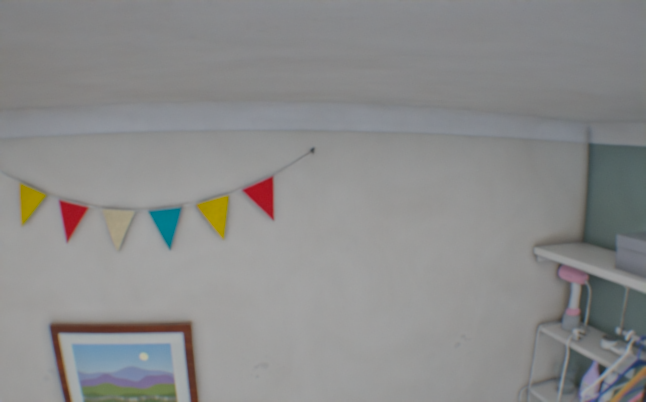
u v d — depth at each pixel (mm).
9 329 1406
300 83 1009
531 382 1981
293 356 1673
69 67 662
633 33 392
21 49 492
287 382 1681
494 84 904
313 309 1668
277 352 1656
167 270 1527
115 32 475
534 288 1903
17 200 1370
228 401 1636
